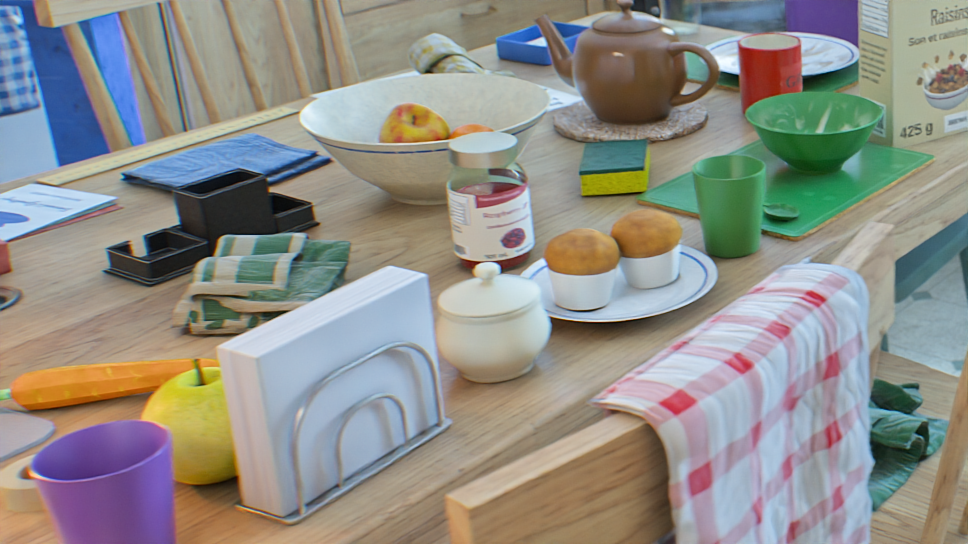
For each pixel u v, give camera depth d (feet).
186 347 4.081
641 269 4.354
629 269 4.366
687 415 2.651
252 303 4.150
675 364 2.779
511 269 4.582
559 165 5.475
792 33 6.992
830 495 3.169
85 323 4.217
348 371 3.379
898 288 6.818
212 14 10.771
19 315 4.264
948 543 4.884
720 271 4.584
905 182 5.352
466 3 12.765
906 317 9.796
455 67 6.042
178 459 3.320
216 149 5.468
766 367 2.847
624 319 4.113
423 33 12.418
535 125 5.101
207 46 10.783
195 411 3.324
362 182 5.282
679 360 2.795
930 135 5.787
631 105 5.739
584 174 5.136
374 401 3.469
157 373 3.799
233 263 4.223
